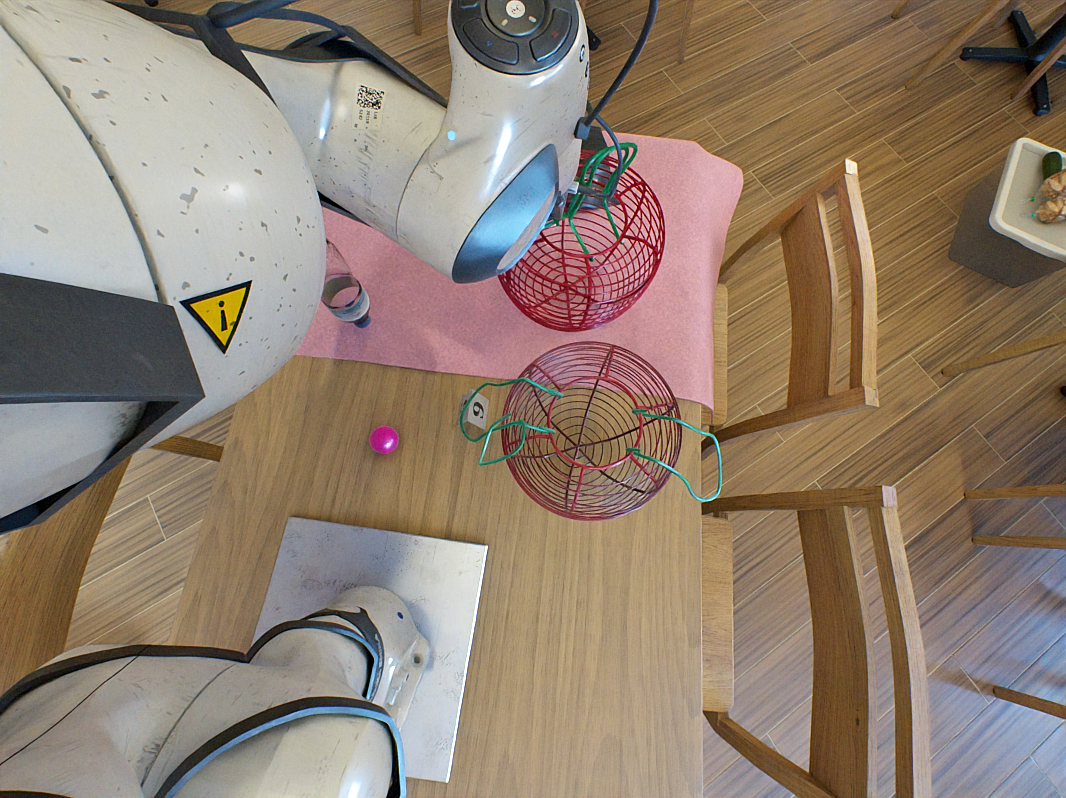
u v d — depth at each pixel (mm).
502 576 677
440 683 622
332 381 747
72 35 83
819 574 755
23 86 72
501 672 642
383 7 1997
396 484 706
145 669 298
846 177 811
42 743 208
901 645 609
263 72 223
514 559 684
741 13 2088
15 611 641
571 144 350
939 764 1292
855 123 1936
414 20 1900
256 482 698
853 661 668
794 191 1823
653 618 670
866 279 754
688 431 751
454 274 314
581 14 255
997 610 1415
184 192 92
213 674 312
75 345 71
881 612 1397
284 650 415
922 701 584
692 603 678
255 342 119
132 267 84
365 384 748
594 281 816
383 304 786
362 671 472
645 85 1941
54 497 120
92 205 78
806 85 1983
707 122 1901
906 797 563
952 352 1656
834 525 721
